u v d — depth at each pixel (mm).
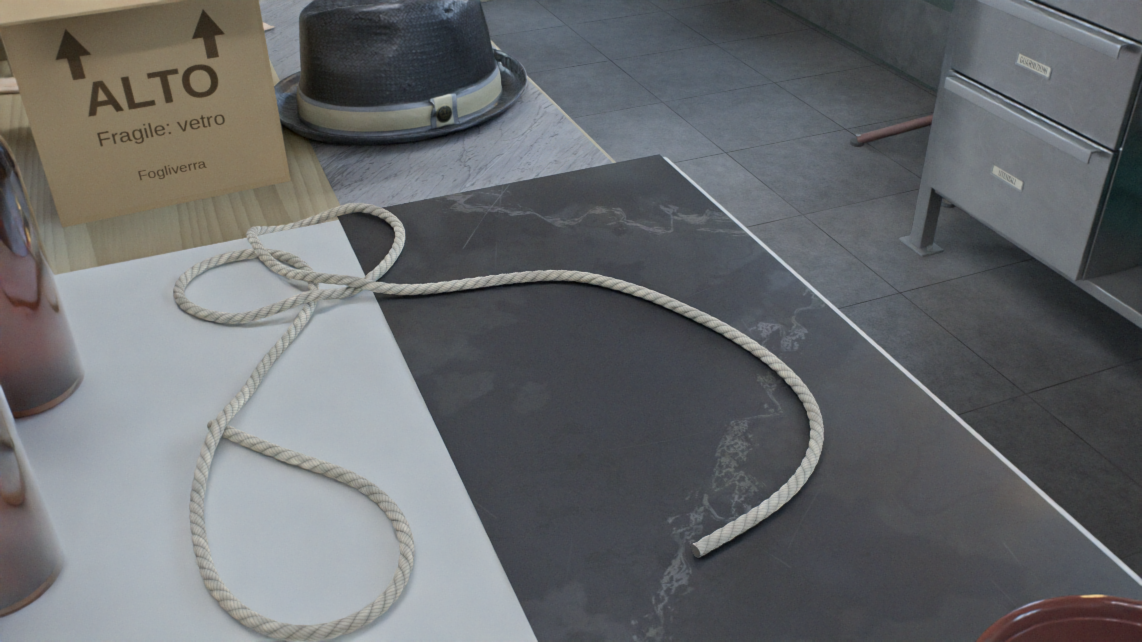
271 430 609
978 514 545
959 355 2183
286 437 604
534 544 531
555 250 773
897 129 2984
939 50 3267
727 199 2766
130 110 893
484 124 1086
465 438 600
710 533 536
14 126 1100
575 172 879
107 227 916
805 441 594
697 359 659
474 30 1078
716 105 3283
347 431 608
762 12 4022
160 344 682
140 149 913
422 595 506
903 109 3240
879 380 639
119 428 612
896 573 512
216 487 570
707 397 628
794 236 2600
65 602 505
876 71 3504
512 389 637
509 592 507
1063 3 1948
